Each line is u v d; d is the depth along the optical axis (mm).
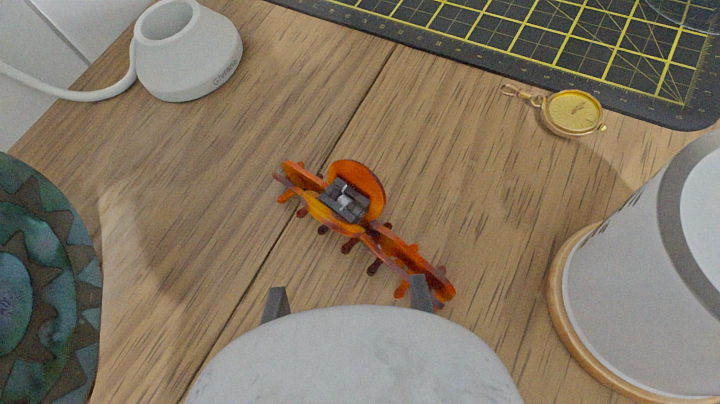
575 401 147
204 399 73
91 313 179
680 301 91
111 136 235
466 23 234
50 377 150
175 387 167
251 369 72
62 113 249
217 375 76
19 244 153
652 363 116
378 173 201
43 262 162
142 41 217
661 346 106
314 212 143
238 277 186
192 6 225
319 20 257
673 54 206
